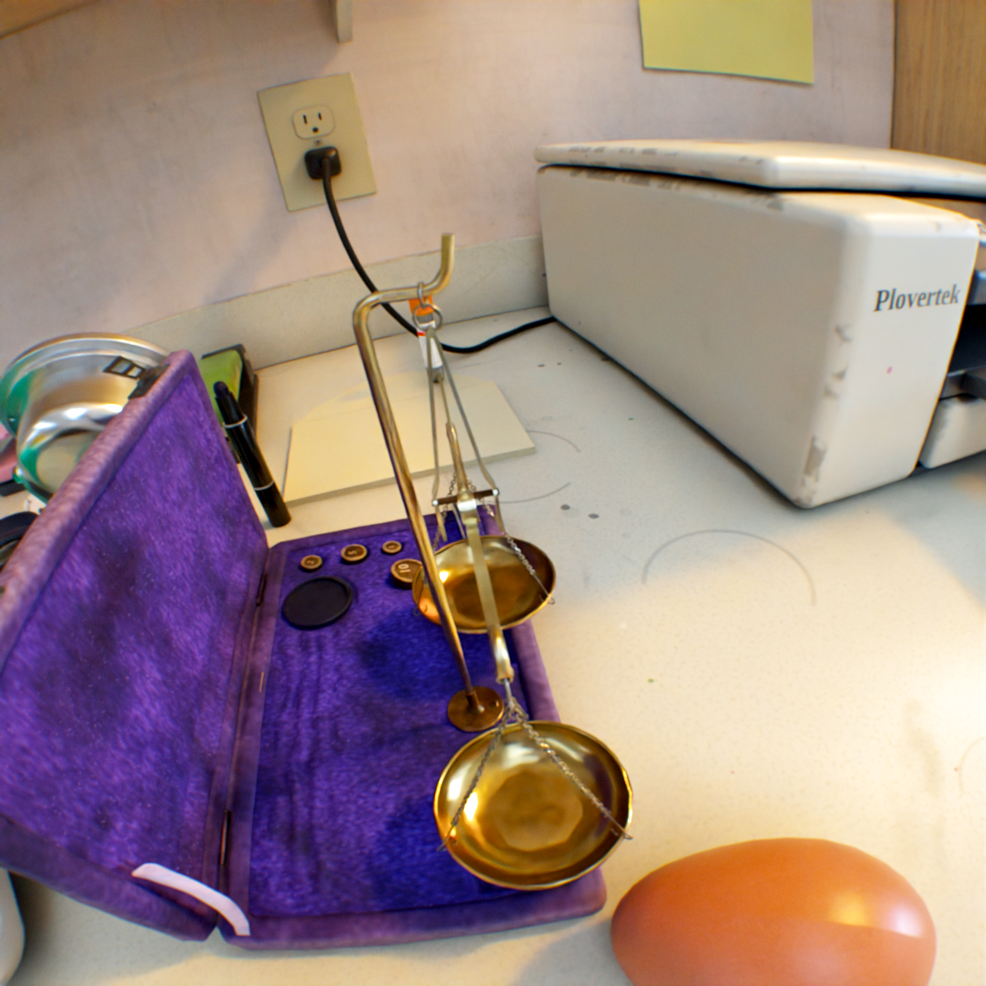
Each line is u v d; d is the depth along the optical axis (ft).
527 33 1.279
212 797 0.532
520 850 0.442
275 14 1.087
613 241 1.131
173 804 0.471
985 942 0.343
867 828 0.475
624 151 0.945
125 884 0.338
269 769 0.595
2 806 0.264
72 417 0.744
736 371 0.891
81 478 0.422
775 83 1.496
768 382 0.818
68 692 0.367
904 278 0.594
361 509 1.035
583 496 0.984
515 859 0.434
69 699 0.366
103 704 0.408
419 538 0.438
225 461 0.778
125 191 1.290
